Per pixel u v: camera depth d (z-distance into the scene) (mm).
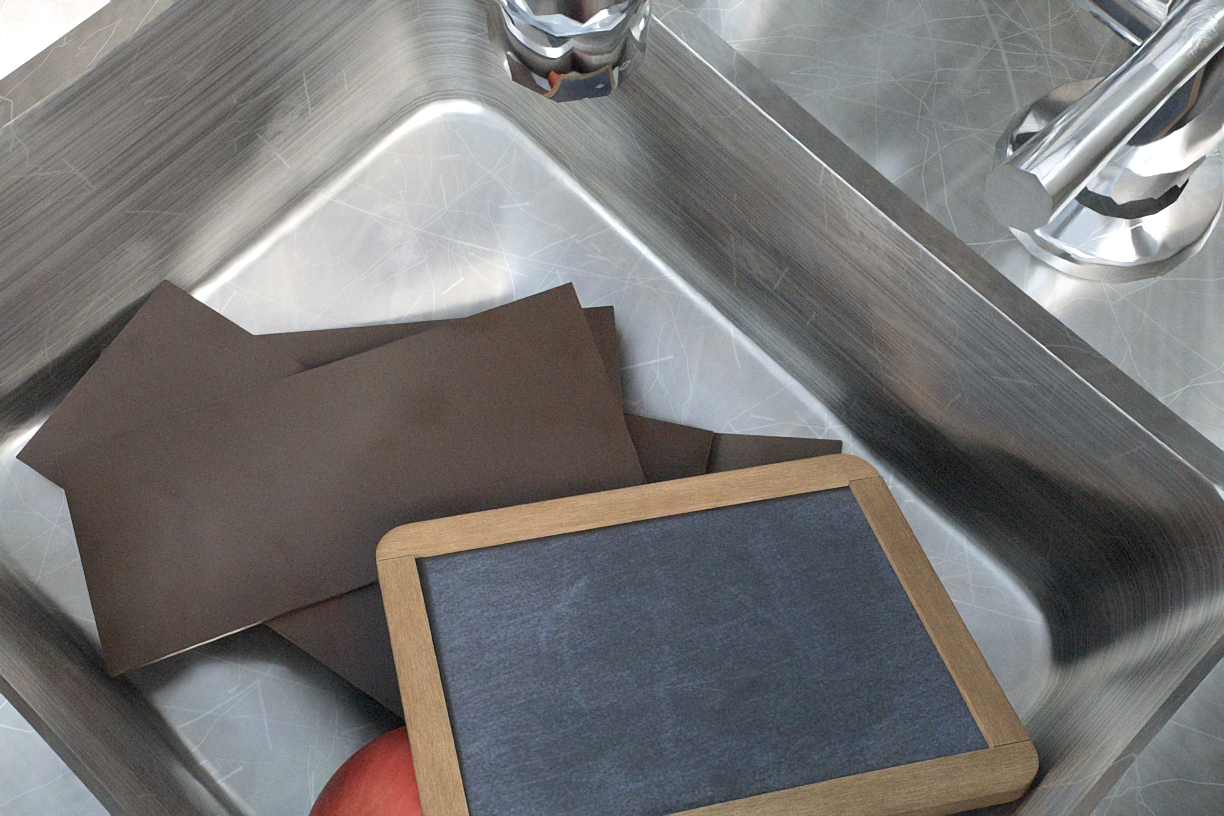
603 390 434
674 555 401
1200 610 345
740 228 423
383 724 431
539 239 487
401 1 444
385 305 477
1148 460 347
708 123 391
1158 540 367
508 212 490
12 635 360
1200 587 349
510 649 375
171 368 447
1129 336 331
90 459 433
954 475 435
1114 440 352
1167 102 291
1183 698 306
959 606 449
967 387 388
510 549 399
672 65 384
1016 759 358
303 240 484
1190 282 336
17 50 346
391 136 497
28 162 370
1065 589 431
